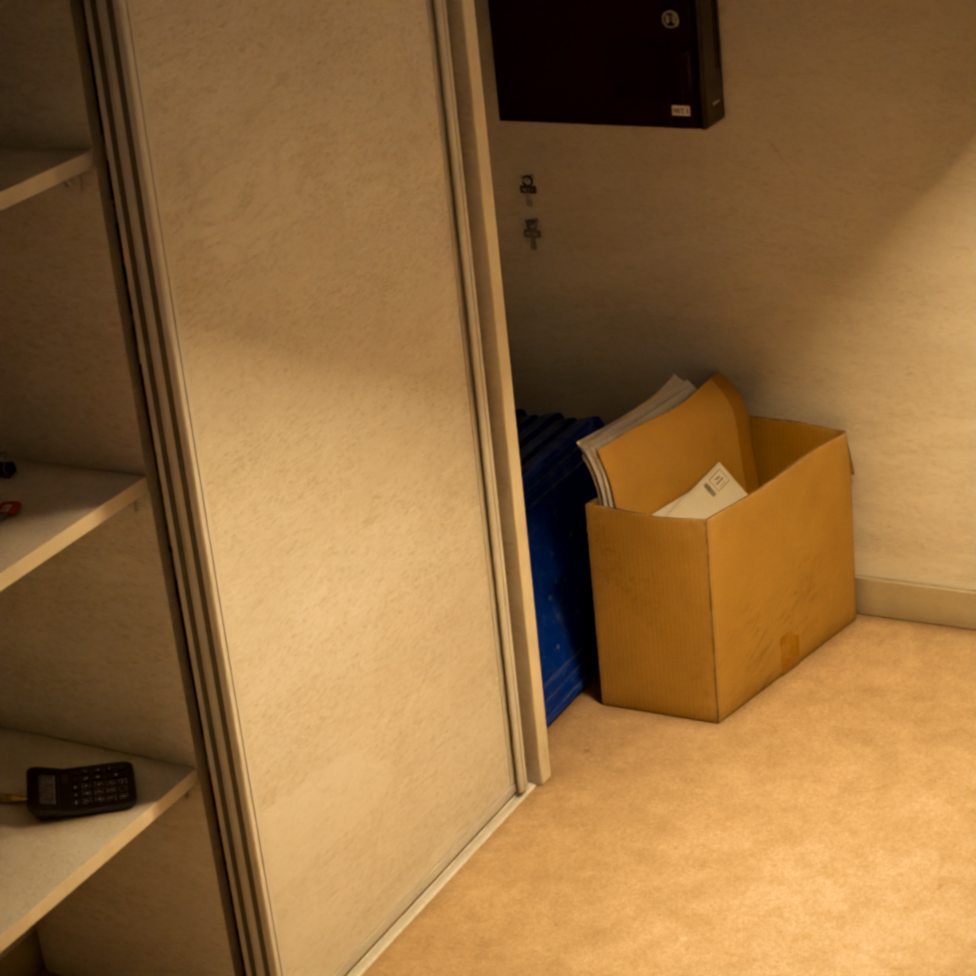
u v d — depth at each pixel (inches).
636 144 142.76
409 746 119.47
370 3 107.95
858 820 125.50
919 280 137.34
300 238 104.92
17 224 98.87
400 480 115.58
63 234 97.83
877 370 141.14
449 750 123.50
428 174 114.66
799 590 141.18
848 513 144.14
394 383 113.98
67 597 106.76
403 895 120.68
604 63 137.62
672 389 142.40
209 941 111.88
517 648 129.01
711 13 134.87
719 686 136.10
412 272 114.34
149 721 107.49
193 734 106.64
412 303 114.68
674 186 142.70
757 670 139.16
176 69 95.00
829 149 136.68
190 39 95.61
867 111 134.51
